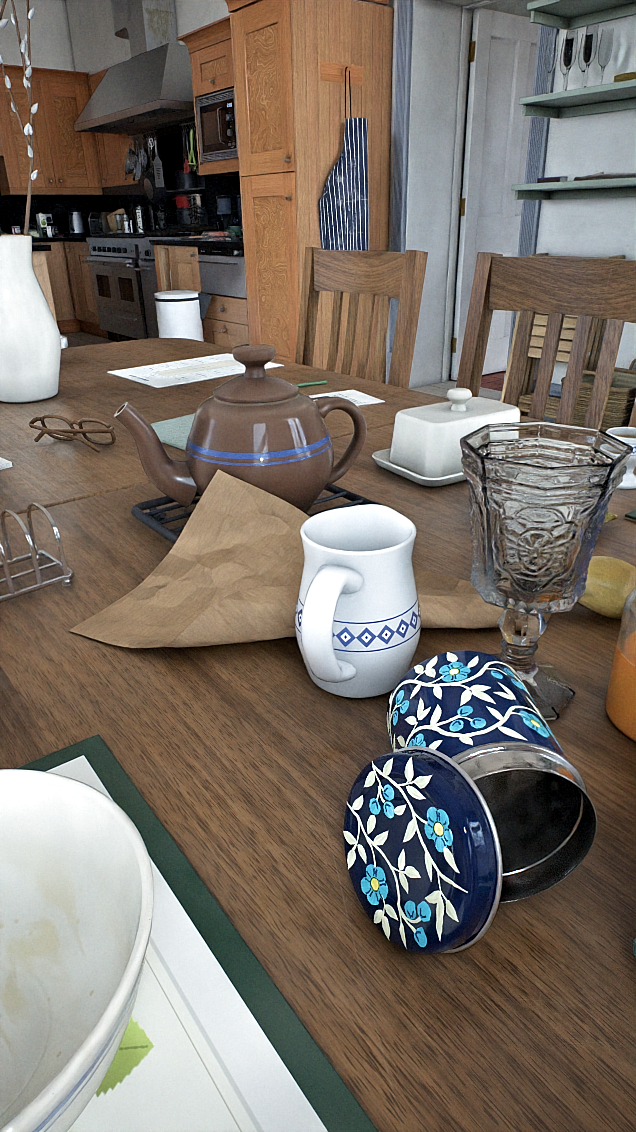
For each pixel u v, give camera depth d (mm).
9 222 7168
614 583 509
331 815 363
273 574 582
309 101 3749
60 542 585
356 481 820
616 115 3103
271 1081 247
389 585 417
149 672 481
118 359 1577
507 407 846
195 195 6123
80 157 7084
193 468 637
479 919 264
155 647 491
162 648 507
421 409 845
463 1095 246
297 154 3809
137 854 255
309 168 3880
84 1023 250
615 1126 237
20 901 292
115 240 5970
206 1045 258
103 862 280
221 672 479
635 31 2950
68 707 448
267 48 3767
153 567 626
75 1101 200
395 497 771
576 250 3424
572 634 514
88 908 283
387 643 424
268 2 3653
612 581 510
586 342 1248
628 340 3343
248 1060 253
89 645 513
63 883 292
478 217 4482
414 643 443
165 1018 267
